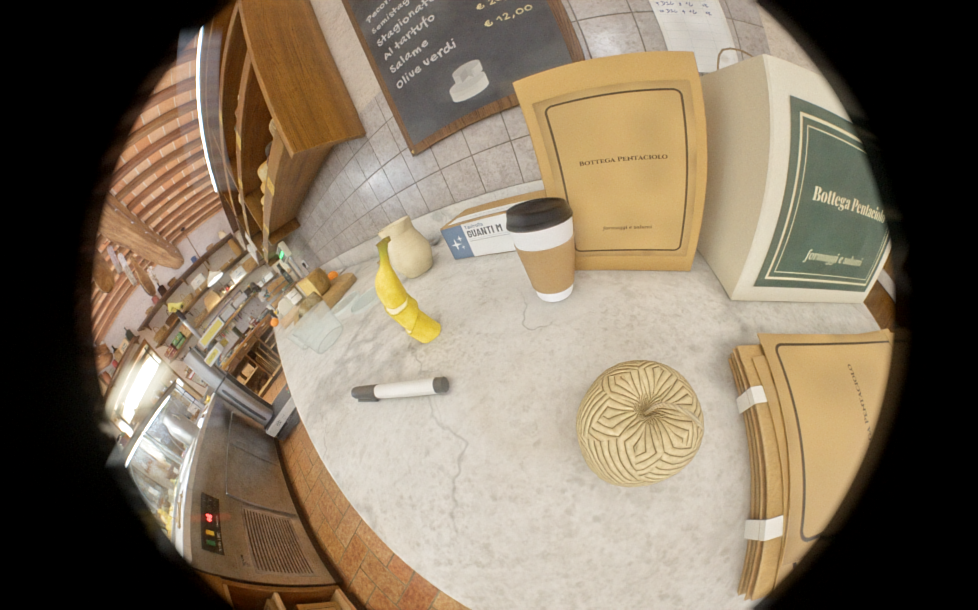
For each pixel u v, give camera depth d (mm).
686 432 50
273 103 165
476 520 87
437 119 341
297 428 1284
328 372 270
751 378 65
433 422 157
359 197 611
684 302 152
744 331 99
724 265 132
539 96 125
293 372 319
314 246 1056
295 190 568
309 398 233
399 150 436
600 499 77
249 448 679
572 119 130
